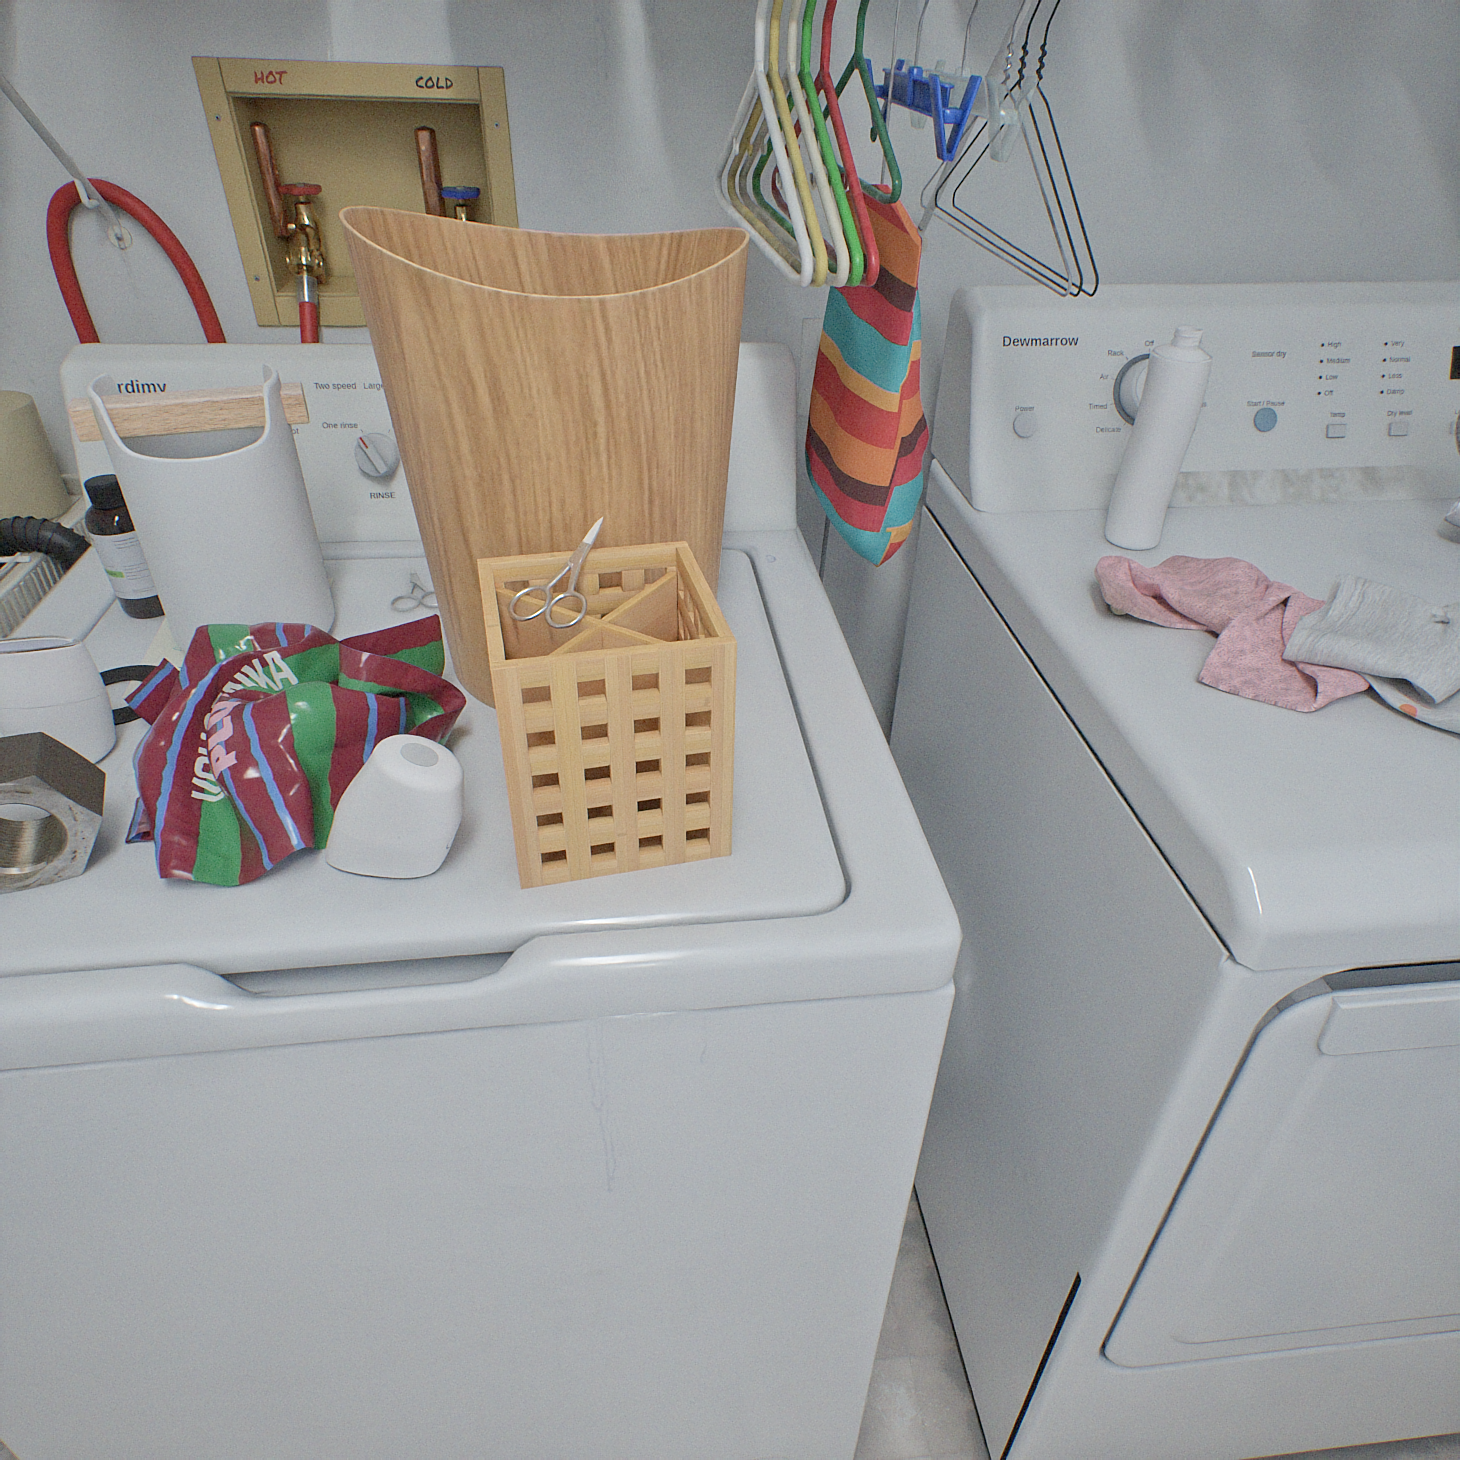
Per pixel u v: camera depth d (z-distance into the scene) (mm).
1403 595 777
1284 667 787
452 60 1025
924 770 1243
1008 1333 1056
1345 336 1063
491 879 613
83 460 942
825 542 1286
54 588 897
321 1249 687
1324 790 673
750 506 1027
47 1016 533
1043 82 1100
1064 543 977
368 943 576
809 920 592
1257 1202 792
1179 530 1008
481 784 686
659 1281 768
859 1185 726
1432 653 736
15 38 977
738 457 1013
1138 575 858
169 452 777
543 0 1006
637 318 580
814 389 1001
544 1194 683
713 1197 711
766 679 804
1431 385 1084
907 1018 622
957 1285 1221
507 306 560
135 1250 661
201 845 605
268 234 1109
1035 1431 1019
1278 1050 682
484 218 1184
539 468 620
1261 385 1061
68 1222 635
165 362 932
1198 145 1155
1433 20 1115
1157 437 902
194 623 759
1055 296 1039
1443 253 1261
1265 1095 712
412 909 592
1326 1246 848
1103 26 1078
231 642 714
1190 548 974
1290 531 1012
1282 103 1142
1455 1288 926
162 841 597
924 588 1206
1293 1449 1135
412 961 614
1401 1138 760
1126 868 752
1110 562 873
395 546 980
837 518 944
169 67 1002
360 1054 580
